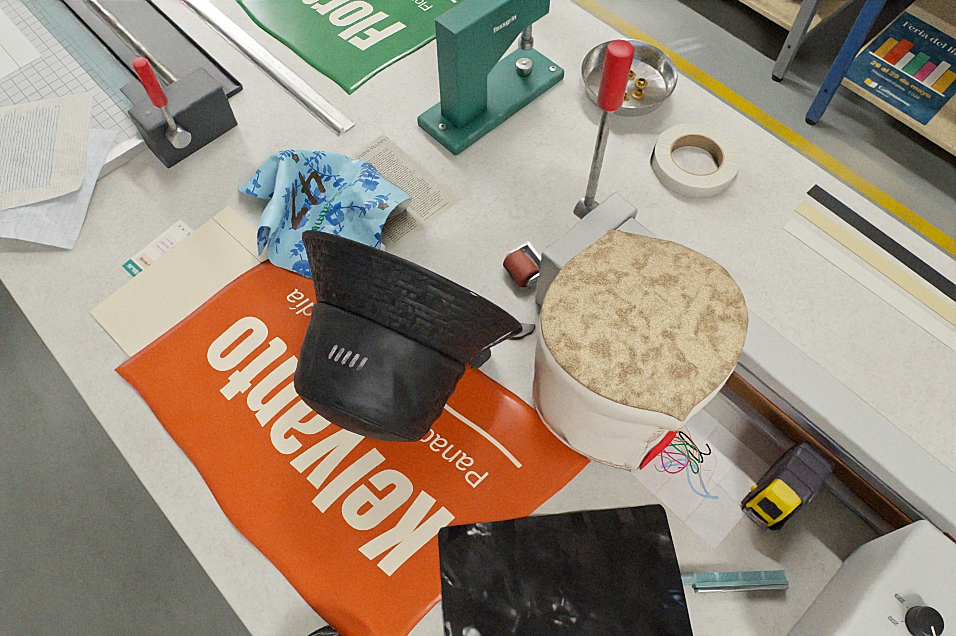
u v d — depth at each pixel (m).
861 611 0.639
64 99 1.129
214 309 0.962
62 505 1.739
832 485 0.832
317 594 0.792
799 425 0.830
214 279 0.986
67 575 1.660
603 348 0.678
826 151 2.247
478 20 0.943
